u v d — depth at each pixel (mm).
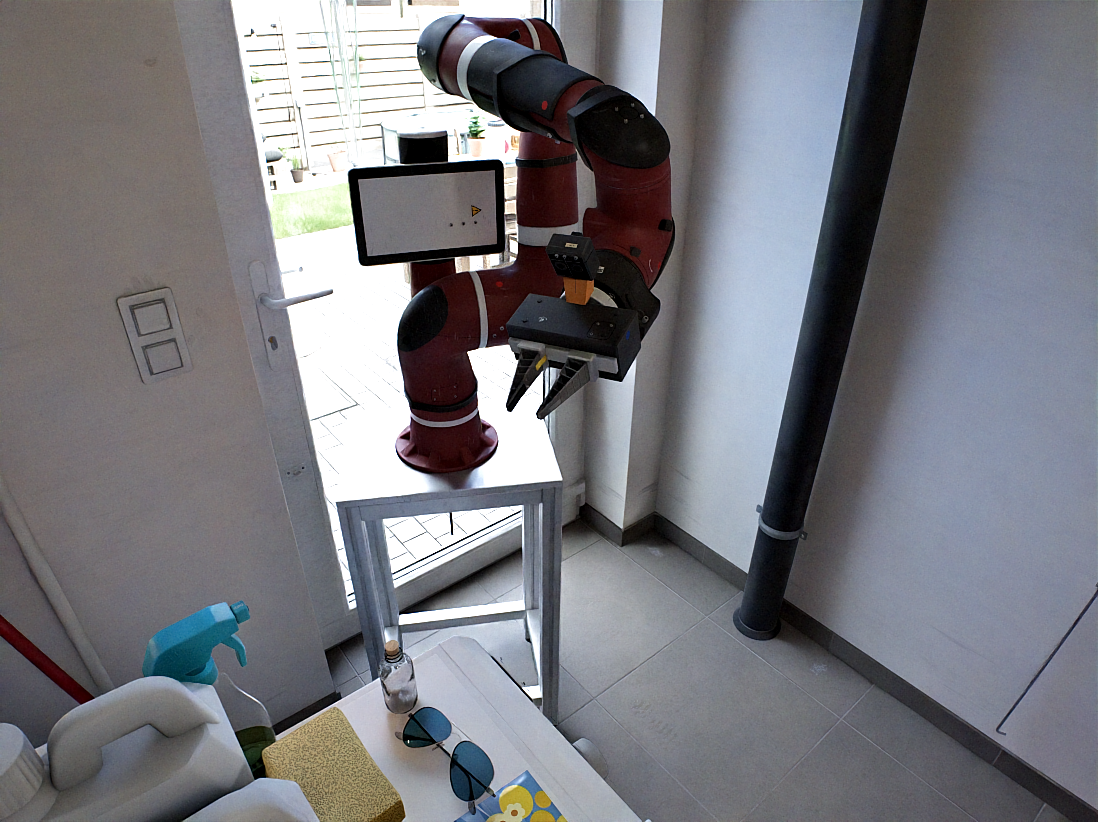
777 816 1515
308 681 1646
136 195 1007
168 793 481
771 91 1519
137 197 1009
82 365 1054
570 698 1789
